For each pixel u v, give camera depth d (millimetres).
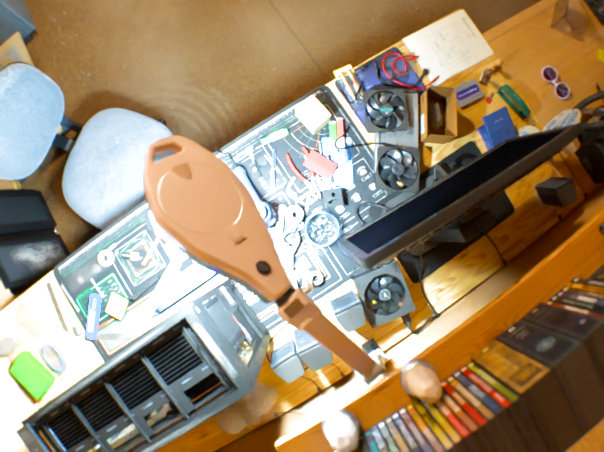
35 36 2197
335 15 2194
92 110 2173
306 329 737
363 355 829
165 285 1379
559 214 1405
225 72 2180
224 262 674
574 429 503
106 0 2204
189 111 2171
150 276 1395
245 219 739
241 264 684
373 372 852
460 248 1394
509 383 546
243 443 1335
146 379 875
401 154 1392
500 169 921
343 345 792
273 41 2187
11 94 1200
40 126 1435
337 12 2195
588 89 1426
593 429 500
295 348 1295
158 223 711
